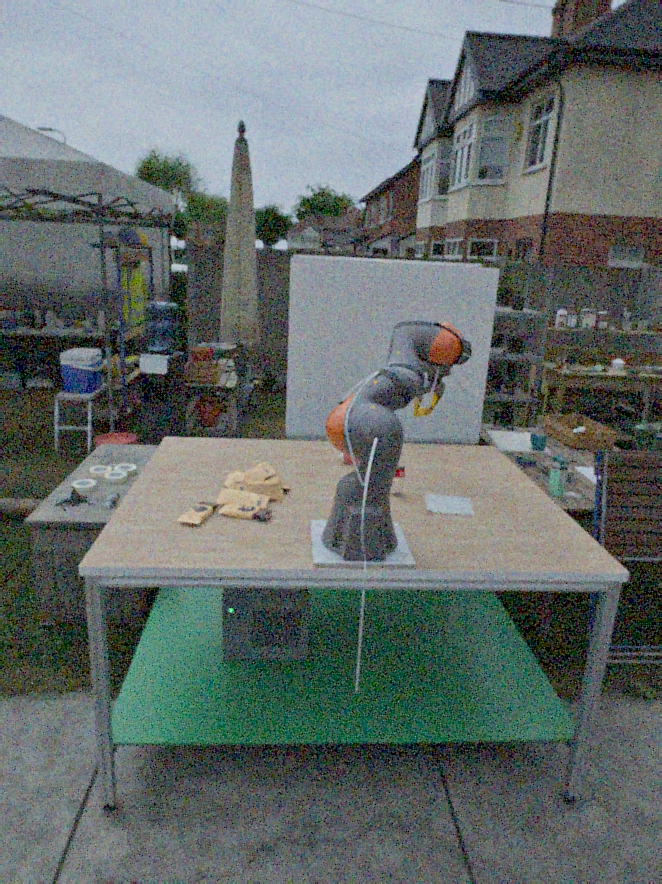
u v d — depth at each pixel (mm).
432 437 3530
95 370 5421
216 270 8173
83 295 8027
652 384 5790
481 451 3045
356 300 3301
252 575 1818
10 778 2149
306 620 2426
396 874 1883
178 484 2422
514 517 2272
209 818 2036
